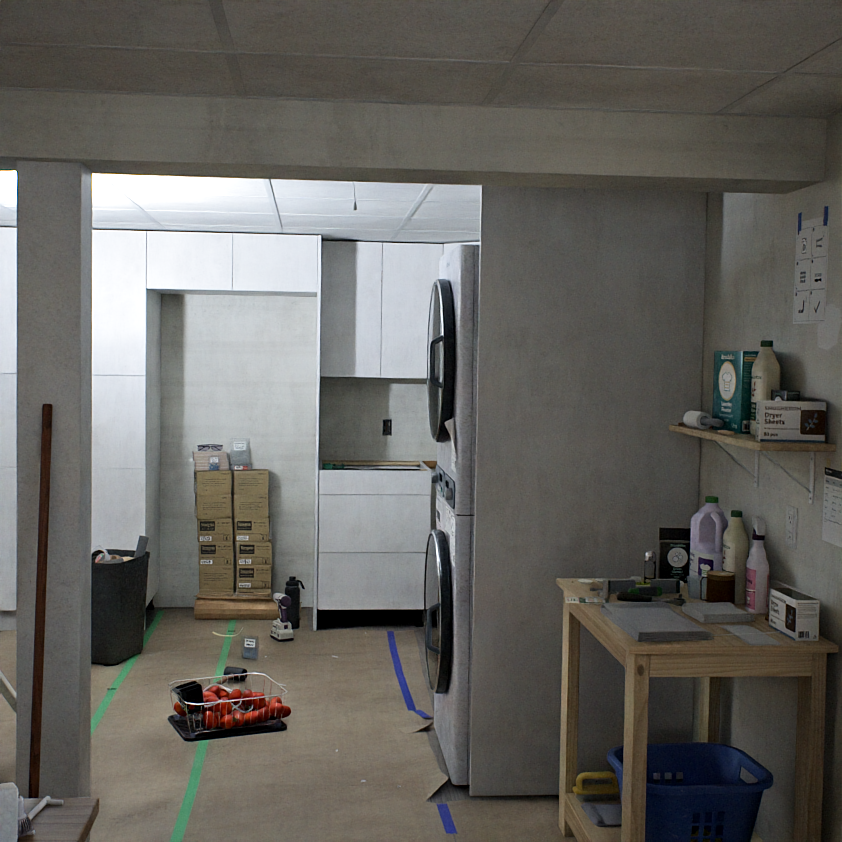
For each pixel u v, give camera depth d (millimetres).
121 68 2761
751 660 3052
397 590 6646
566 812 3805
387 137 3090
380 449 7233
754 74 2706
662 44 2469
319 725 4943
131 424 6474
